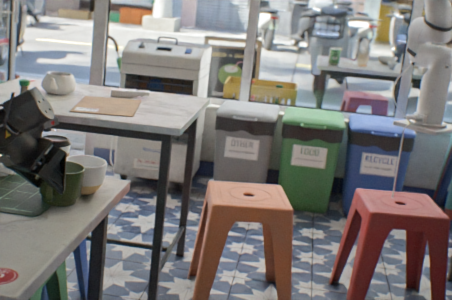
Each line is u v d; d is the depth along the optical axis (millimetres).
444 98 2355
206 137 3882
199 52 3471
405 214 2270
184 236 2746
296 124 3336
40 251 1117
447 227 2265
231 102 3633
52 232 1201
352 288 2308
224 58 5124
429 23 2299
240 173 3458
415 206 2367
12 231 1191
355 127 3304
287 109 3602
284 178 3423
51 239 1170
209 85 5112
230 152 3439
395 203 2413
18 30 7696
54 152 1246
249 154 3423
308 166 3383
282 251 2244
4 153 1210
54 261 1094
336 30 6898
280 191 2409
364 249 2284
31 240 1159
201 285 2248
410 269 2622
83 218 1280
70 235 1194
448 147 3554
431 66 2335
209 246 2232
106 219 1510
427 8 2293
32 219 1255
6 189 1402
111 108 2307
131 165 3598
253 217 2225
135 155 3583
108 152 3998
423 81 2371
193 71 3437
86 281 2305
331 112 3572
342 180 3784
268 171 3849
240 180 3467
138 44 3538
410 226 2268
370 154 3311
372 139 3288
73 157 1445
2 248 1117
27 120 1173
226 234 2229
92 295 1539
